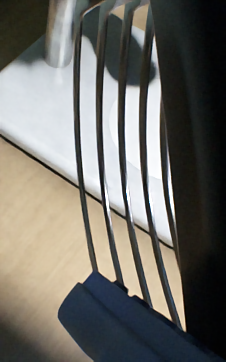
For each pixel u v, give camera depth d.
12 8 0.543
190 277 0.090
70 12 0.427
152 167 0.441
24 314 0.389
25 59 0.479
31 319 0.388
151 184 0.433
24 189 0.441
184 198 0.088
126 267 0.420
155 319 0.070
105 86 0.476
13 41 0.520
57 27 0.440
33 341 0.380
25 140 0.439
